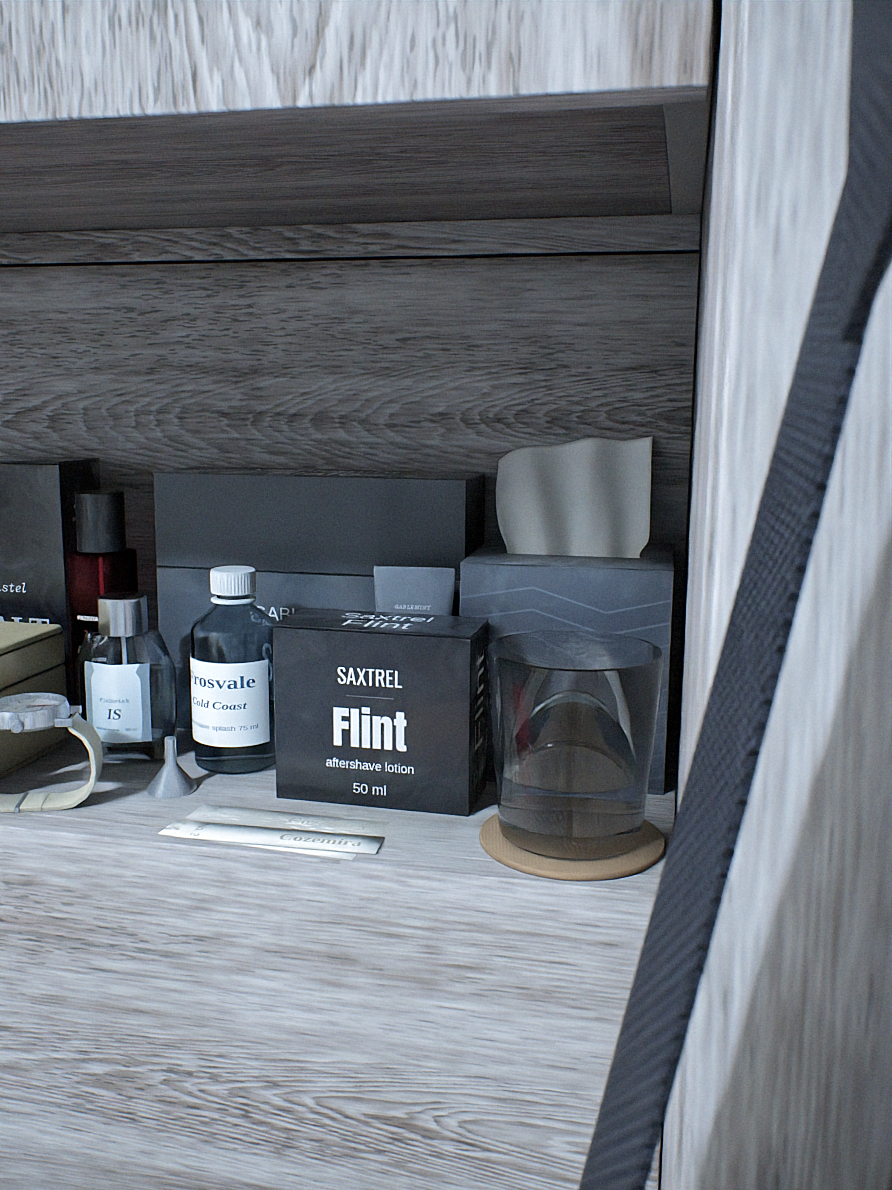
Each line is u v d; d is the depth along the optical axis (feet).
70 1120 1.809
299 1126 1.714
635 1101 0.553
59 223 2.284
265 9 1.070
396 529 2.085
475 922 1.589
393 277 2.235
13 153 1.624
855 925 0.668
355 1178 1.707
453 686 1.761
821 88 0.595
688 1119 0.714
